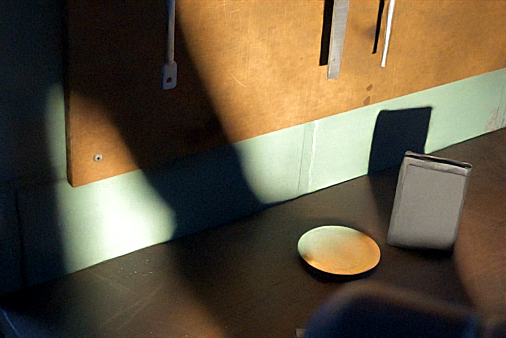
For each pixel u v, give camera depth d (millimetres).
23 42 832
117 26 865
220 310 956
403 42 1129
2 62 828
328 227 1092
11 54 830
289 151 1123
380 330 132
